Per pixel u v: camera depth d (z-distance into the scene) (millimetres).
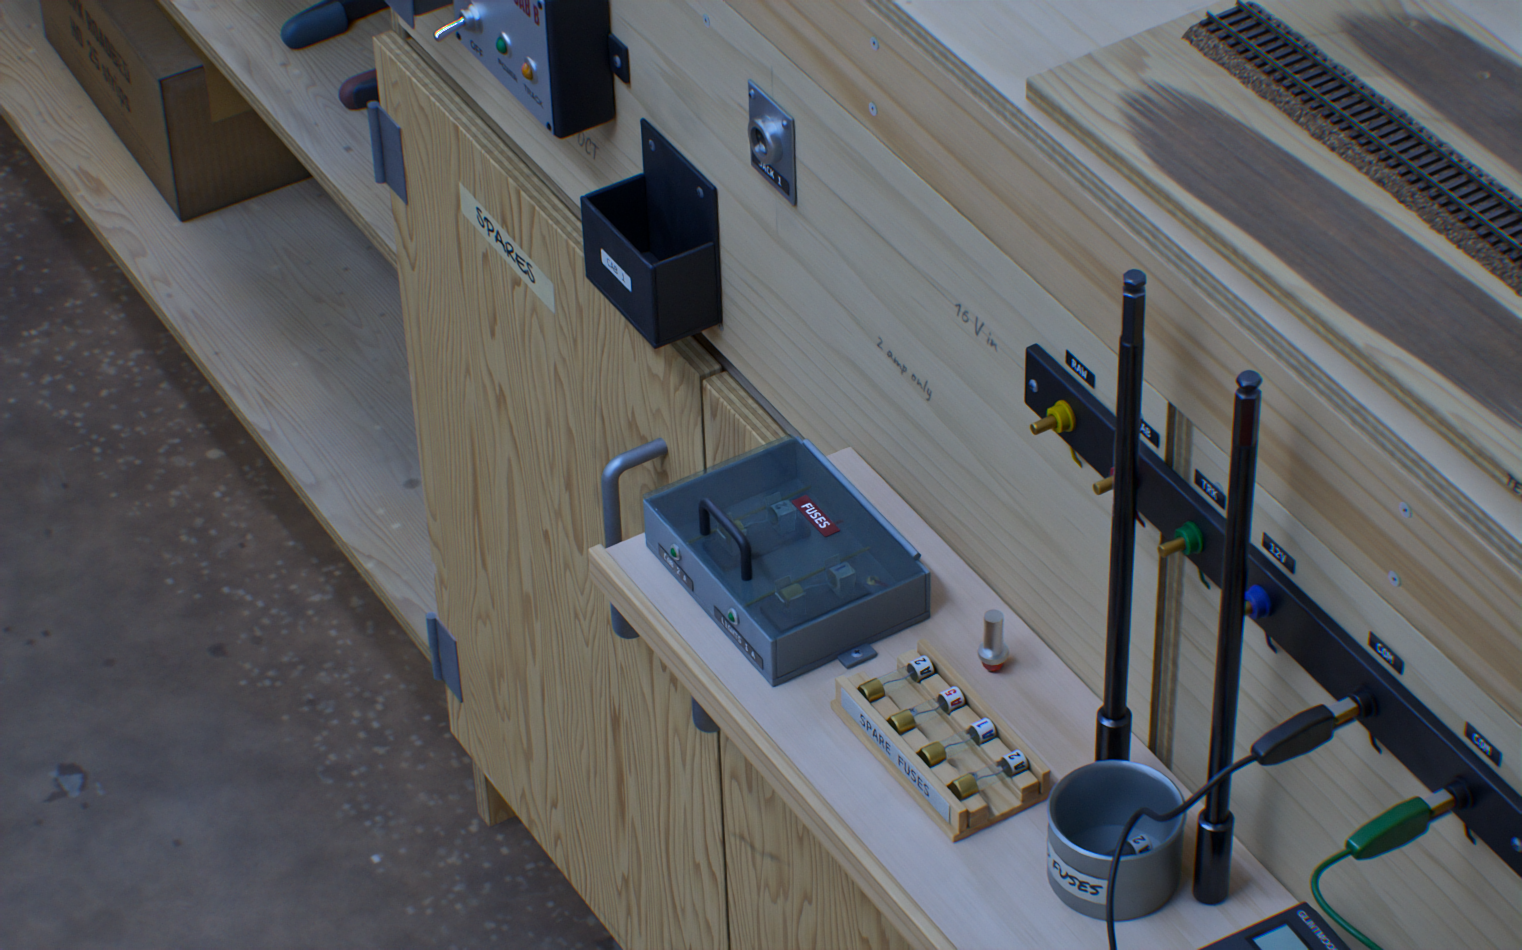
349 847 2790
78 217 3401
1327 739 1564
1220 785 1659
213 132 3146
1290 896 1709
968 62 1696
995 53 1700
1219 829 1674
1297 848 1692
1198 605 1691
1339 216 1580
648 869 2451
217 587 3013
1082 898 1697
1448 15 1695
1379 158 1601
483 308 2333
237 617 2985
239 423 3169
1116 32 1711
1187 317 1605
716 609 1849
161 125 3131
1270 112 1639
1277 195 1593
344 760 2860
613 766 2436
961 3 1732
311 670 2937
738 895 2318
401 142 2354
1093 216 1645
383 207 2552
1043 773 1748
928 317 1826
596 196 2052
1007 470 1812
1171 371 1635
